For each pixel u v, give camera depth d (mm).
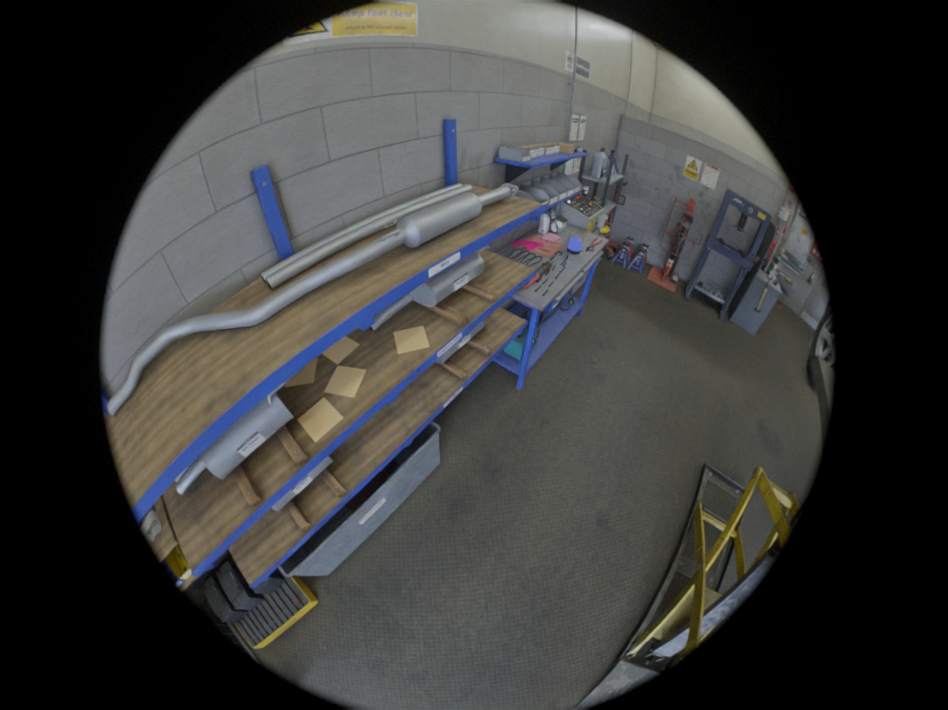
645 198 3321
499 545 1622
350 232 943
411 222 848
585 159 2469
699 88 2715
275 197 766
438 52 855
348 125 837
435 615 1329
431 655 1150
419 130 1082
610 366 2559
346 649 1121
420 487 1879
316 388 1002
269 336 670
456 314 1206
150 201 424
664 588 1295
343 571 1474
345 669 1017
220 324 658
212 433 488
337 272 768
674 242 3166
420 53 808
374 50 677
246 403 544
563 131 1969
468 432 2156
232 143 559
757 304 2627
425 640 1217
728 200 2276
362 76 732
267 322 707
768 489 941
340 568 1485
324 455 848
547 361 2604
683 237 3151
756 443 1901
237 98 465
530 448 2063
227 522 649
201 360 617
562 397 2349
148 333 598
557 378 2478
